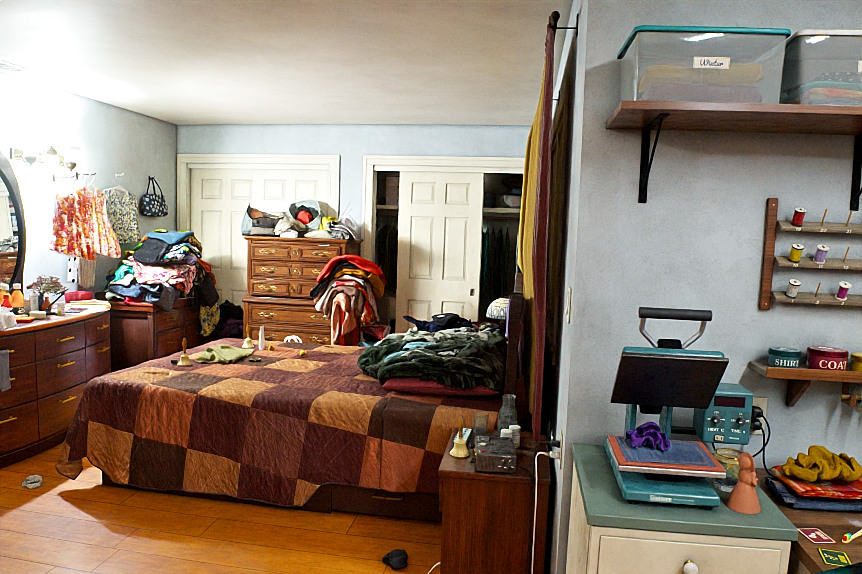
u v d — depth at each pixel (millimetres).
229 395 3071
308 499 2976
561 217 2572
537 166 2696
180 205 6061
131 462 3119
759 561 1351
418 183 5717
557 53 3249
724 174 1777
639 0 1772
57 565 2439
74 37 3153
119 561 2504
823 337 1771
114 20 2881
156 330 4839
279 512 3032
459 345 3279
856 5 1679
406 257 5783
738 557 1358
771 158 1753
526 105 4617
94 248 4705
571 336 1890
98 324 4169
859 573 70
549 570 2280
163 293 4759
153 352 4805
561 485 1963
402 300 5825
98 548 2595
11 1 2613
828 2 1690
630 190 1823
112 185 5088
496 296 6007
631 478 1519
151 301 4805
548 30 2218
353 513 3057
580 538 1588
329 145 5786
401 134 5671
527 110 4804
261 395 3059
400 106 4826
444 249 5731
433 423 2891
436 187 5683
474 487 2247
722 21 1741
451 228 5696
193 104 4948
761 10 1721
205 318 5477
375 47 3261
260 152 5898
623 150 1816
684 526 1370
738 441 1636
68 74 3970
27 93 4118
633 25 1781
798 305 1775
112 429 3144
